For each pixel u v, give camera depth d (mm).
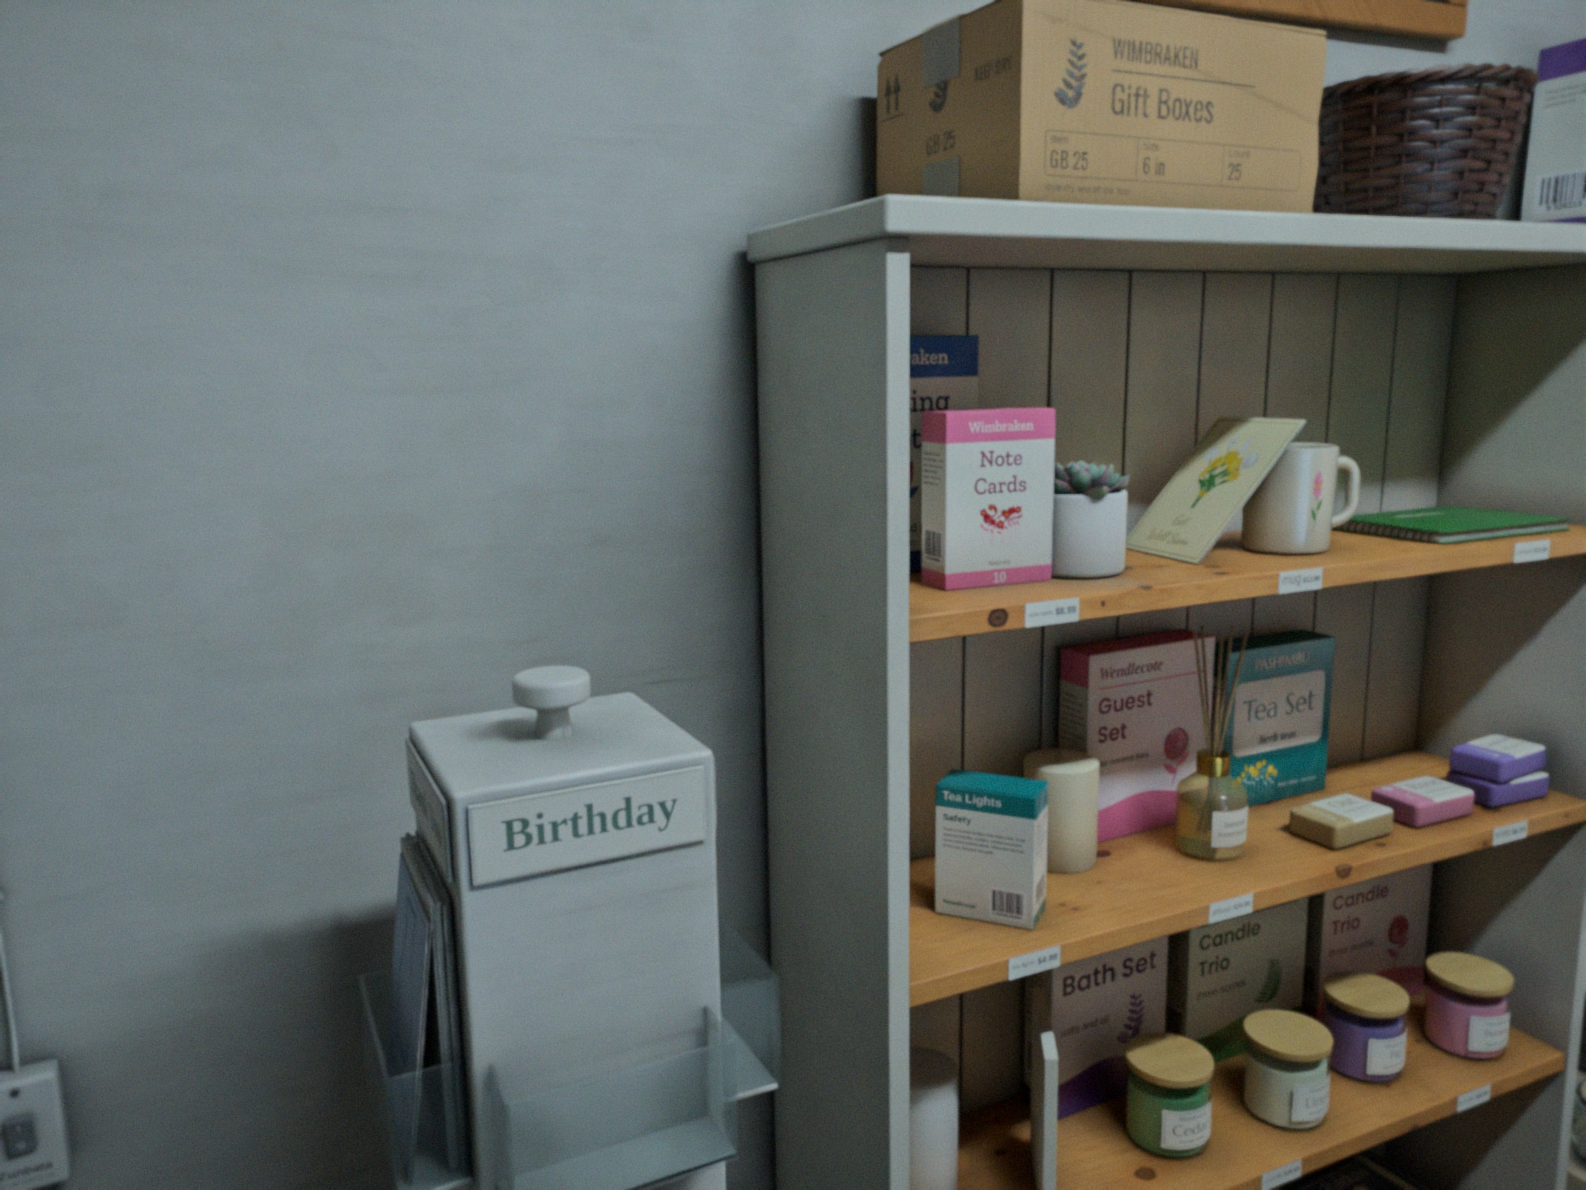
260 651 883
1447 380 1358
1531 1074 1298
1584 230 1084
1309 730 1283
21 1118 840
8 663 816
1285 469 1075
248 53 818
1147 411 1178
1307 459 1069
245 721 886
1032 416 954
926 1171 1062
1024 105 833
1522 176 1392
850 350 855
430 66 868
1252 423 1117
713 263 985
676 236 968
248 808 897
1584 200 1298
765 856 1101
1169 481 1162
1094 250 931
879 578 851
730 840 1082
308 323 861
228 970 911
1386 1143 1543
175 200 814
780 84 985
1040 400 1119
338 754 919
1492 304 1307
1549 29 1370
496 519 942
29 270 785
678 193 963
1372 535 1203
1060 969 1178
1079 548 981
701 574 1026
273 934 921
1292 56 939
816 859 993
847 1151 996
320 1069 954
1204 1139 1152
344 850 933
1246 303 1210
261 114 827
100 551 828
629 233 951
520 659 969
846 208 825
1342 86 1073
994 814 990
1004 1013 1225
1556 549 1169
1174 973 1282
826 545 920
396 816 946
